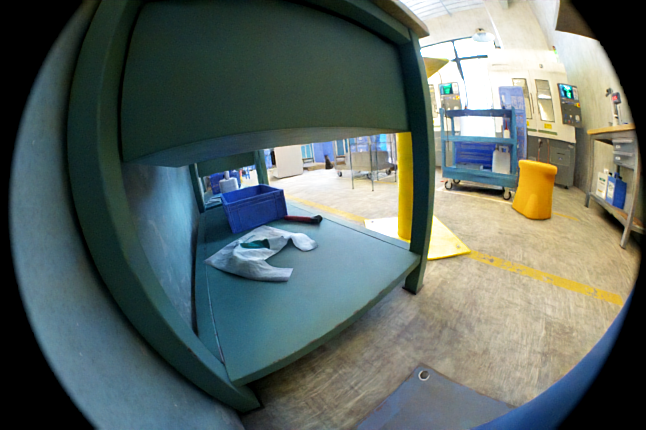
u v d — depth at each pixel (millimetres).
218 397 160
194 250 696
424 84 343
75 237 51
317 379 301
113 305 83
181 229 565
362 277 433
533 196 710
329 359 355
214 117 169
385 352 350
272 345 263
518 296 337
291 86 217
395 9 222
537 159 1473
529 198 749
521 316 268
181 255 461
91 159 60
